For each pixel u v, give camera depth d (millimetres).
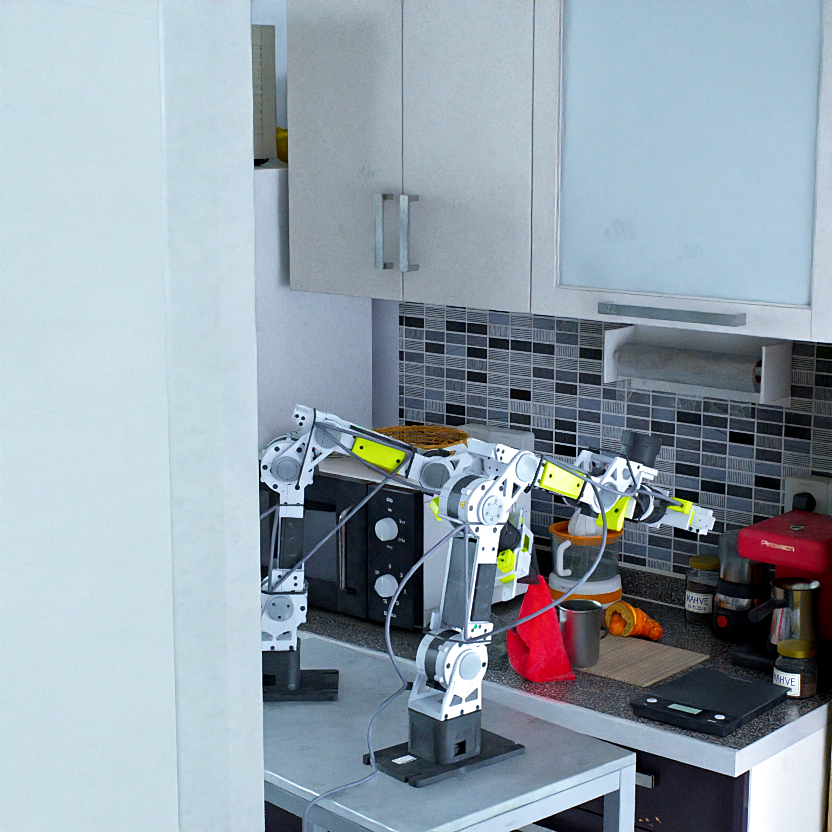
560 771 2478
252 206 658
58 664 608
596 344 3377
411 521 3079
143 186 612
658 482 3326
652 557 3359
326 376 3613
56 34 576
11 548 587
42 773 609
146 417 626
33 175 576
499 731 2636
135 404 621
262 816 702
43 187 579
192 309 636
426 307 3650
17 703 597
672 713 2669
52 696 608
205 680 664
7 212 570
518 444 3484
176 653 651
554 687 2856
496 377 3552
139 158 609
